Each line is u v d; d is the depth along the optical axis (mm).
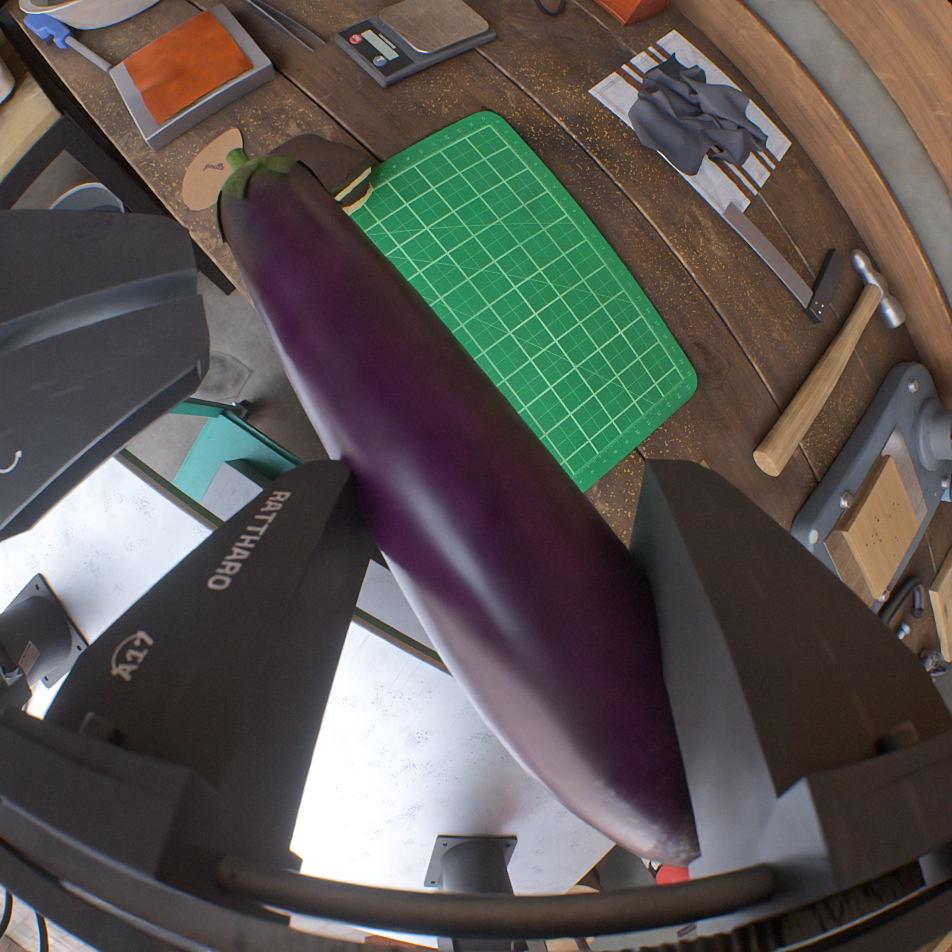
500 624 85
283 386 1118
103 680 52
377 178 313
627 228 355
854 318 390
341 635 88
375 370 93
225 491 818
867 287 396
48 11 163
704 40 352
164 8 249
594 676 80
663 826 70
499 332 342
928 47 170
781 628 58
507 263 338
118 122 264
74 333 71
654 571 90
